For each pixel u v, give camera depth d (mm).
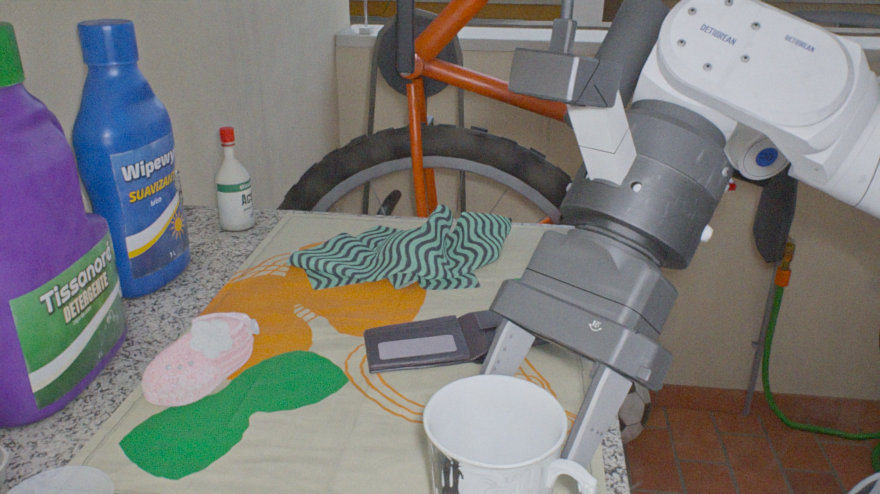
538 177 1166
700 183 430
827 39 411
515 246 865
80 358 583
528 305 453
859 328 1888
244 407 577
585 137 421
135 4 875
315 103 1629
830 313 1881
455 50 1169
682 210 426
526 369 629
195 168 1058
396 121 1822
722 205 1803
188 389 571
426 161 1191
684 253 434
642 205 423
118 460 519
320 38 1638
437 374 621
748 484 1773
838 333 1901
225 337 600
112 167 681
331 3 1710
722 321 1929
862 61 414
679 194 425
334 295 748
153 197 731
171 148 750
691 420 1998
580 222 456
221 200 885
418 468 515
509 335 471
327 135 1741
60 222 549
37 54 707
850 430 1963
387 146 1177
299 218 940
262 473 509
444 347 640
